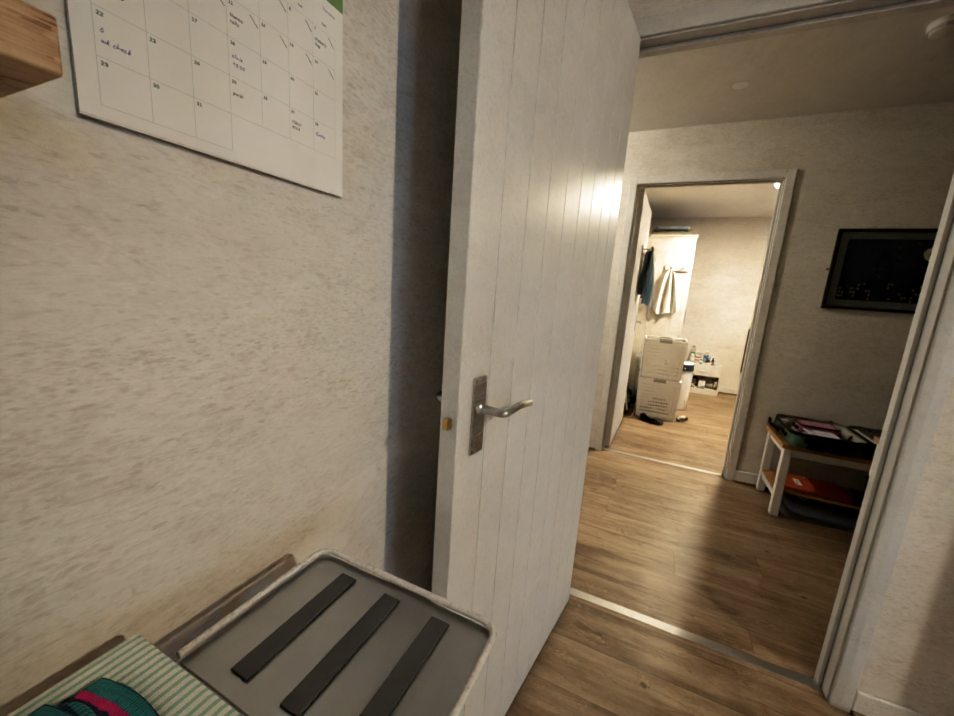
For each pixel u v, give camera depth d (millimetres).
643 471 2825
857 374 2408
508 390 819
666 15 1168
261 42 452
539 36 699
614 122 1120
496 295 716
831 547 2069
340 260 619
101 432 375
